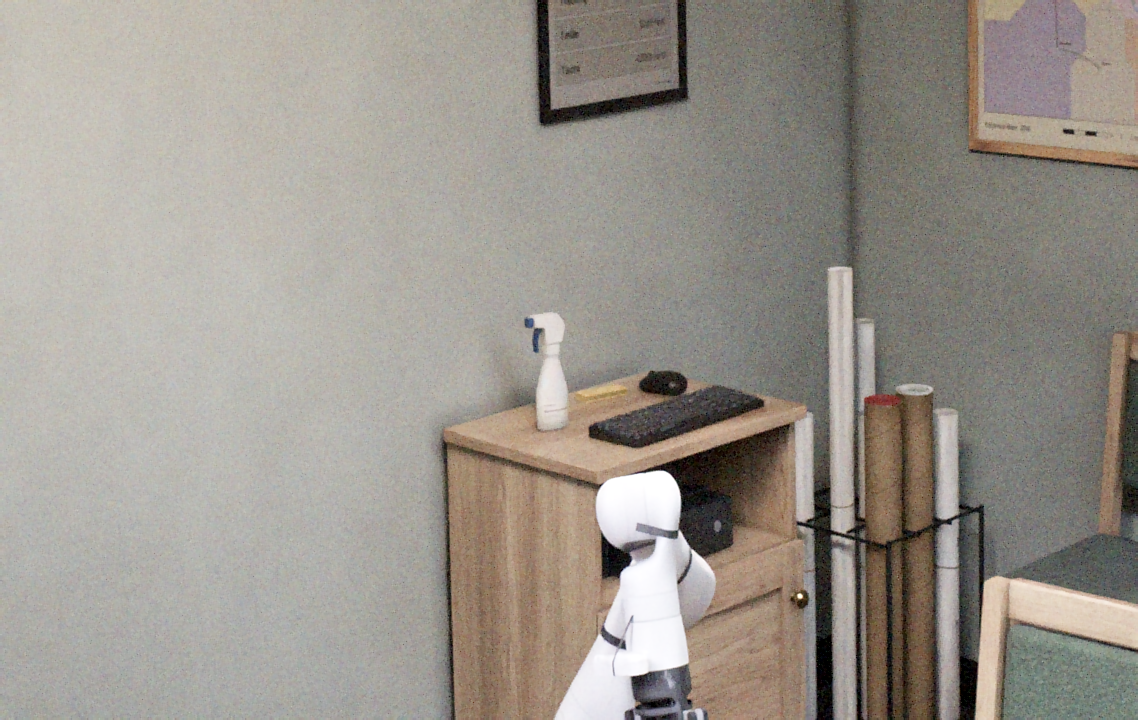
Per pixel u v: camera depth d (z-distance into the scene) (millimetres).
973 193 5314
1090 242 5088
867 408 5079
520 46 4850
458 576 4758
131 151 4237
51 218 4136
